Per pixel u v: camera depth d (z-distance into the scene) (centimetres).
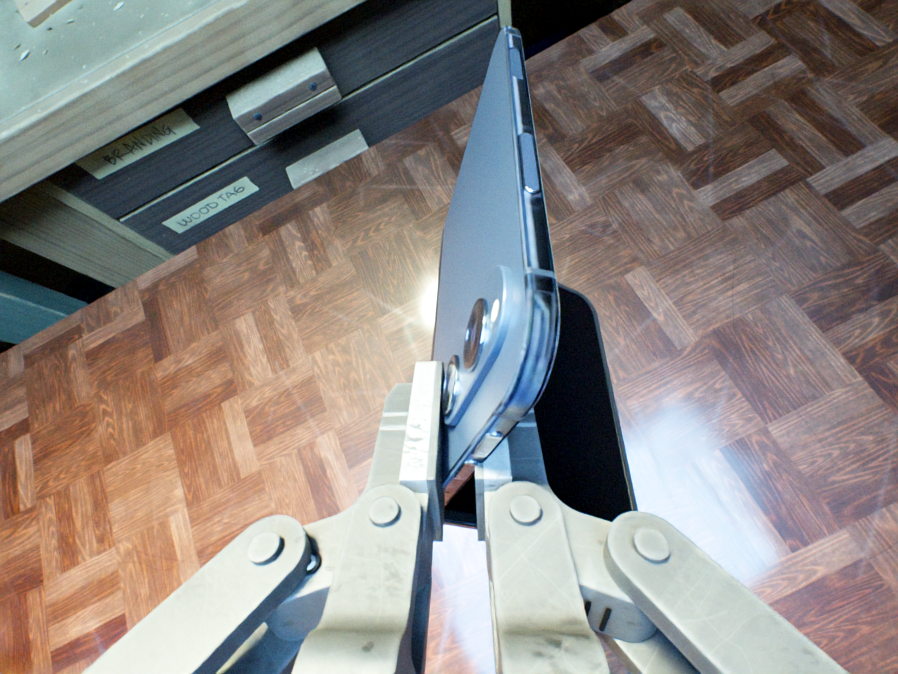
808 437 23.8
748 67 31.4
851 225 26.7
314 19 35.4
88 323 36.8
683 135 30.8
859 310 25.2
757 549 22.8
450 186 33.5
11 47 36.7
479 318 7.2
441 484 8.9
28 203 42.9
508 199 7.5
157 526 30.0
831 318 25.4
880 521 22.1
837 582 21.7
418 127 35.9
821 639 21.2
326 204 35.5
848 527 22.3
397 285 31.9
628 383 26.6
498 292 6.5
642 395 26.2
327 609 5.8
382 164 35.5
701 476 24.3
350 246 33.8
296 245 34.8
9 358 37.5
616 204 30.3
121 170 41.8
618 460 16.2
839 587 21.6
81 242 49.1
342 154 48.1
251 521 28.8
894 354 24.2
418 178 34.4
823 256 26.5
